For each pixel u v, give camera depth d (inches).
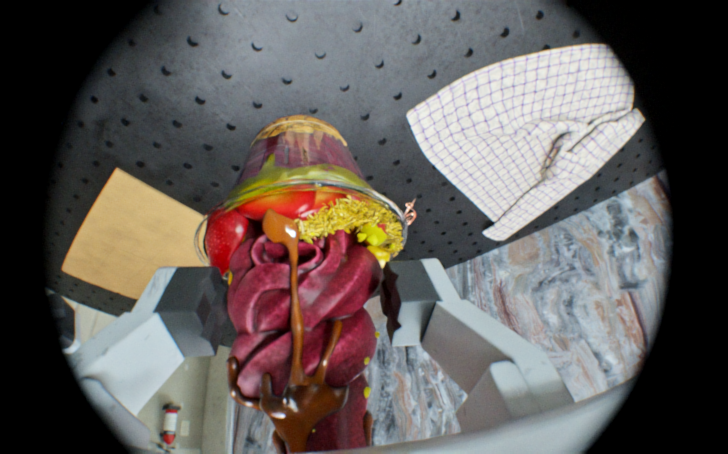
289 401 2.20
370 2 10.44
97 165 14.35
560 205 23.44
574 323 21.12
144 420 65.50
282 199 2.74
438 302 2.45
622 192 23.12
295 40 11.28
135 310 2.11
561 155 16.41
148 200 16.79
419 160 17.56
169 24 9.76
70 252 19.41
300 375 2.16
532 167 19.03
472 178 19.21
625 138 17.54
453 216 22.67
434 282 2.66
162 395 73.38
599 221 23.43
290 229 2.63
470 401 2.10
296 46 11.48
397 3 10.87
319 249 2.73
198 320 2.25
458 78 13.53
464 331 2.27
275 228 2.59
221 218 2.90
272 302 2.52
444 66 12.97
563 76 13.59
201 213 18.65
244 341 2.50
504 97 14.44
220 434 72.47
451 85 13.64
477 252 28.14
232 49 11.13
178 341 2.38
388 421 25.56
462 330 2.29
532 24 11.48
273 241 2.61
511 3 10.70
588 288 21.66
